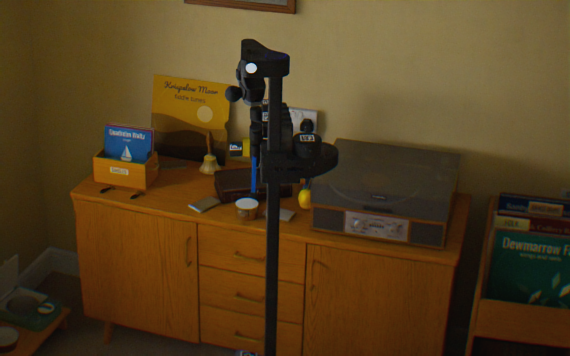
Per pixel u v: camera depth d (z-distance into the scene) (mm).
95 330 3257
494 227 2655
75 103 3394
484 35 2787
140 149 3021
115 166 2978
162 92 3223
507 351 2893
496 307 2544
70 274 3634
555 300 2589
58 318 3186
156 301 2952
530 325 2522
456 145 2917
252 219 2769
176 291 2909
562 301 2582
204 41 3130
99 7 3240
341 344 2747
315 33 2981
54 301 3225
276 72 2280
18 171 3371
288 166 2356
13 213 3353
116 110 3337
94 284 3027
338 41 2961
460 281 3046
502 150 2866
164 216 2836
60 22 3317
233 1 3028
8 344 2994
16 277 3276
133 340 3204
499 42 2776
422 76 2894
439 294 2580
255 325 2839
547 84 2757
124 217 2895
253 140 2778
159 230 2861
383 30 2897
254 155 2810
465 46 2818
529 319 2518
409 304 2624
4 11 3188
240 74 2440
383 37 2904
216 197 2925
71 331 3243
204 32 3121
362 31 2923
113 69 3291
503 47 2776
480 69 2820
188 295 2897
